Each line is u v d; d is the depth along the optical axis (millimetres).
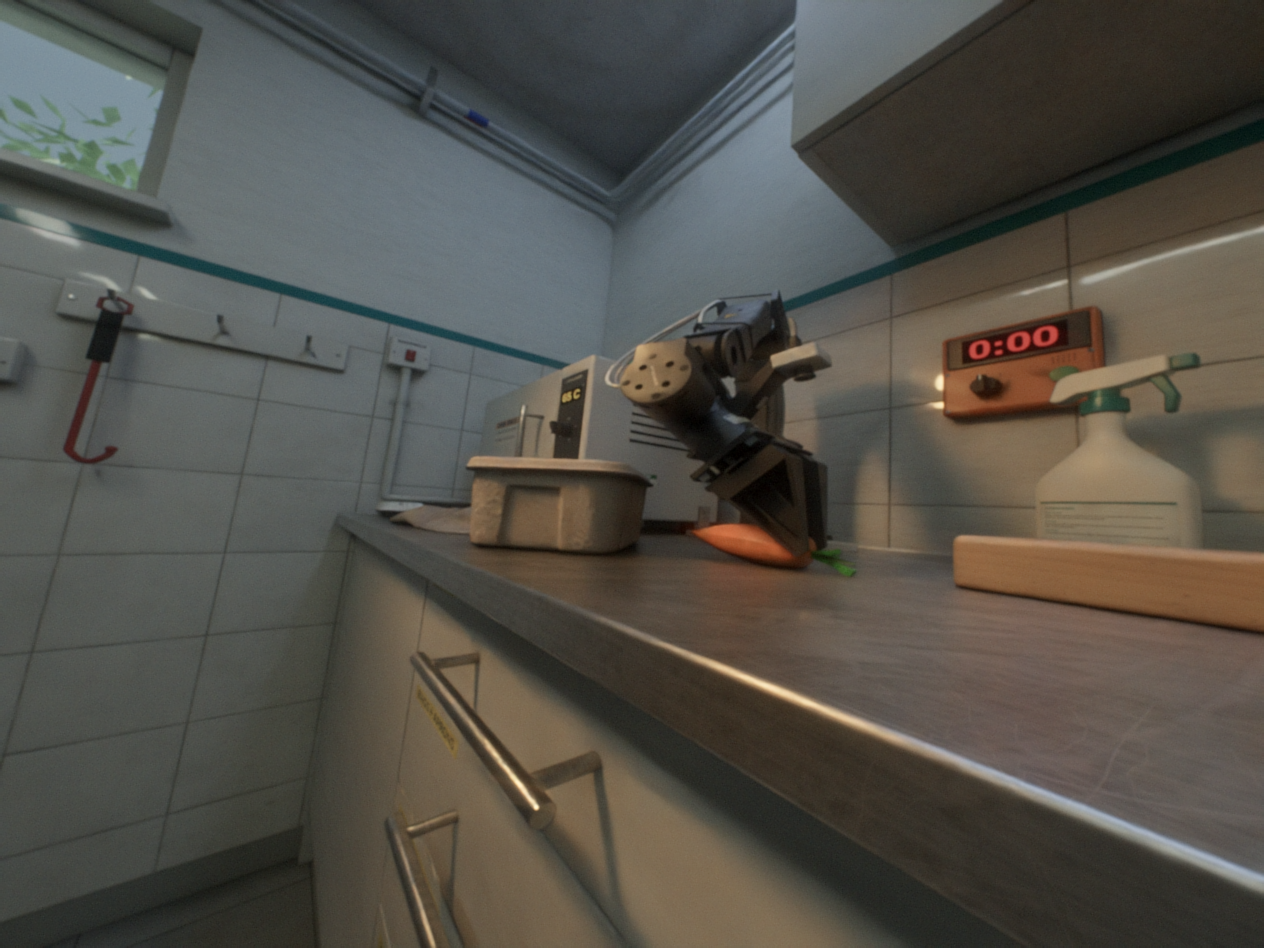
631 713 191
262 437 864
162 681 763
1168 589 206
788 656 122
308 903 768
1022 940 63
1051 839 63
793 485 309
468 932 274
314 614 899
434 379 1070
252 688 835
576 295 1349
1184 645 159
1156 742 82
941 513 601
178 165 816
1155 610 209
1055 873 62
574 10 1008
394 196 1044
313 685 892
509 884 245
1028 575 249
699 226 1116
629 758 187
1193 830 58
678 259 1162
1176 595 204
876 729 83
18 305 689
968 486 582
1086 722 90
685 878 156
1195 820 60
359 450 964
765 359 605
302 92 942
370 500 972
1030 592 247
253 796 827
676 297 1143
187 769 776
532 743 250
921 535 616
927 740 78
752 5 979
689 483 787
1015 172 547
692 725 115
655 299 1215
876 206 619
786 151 931
